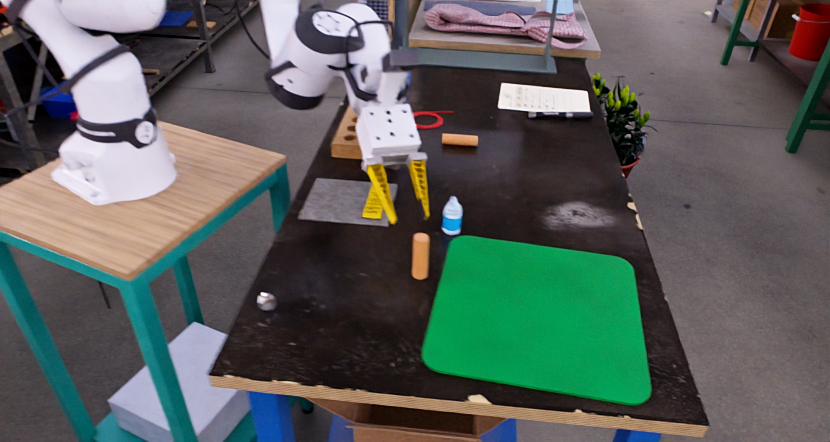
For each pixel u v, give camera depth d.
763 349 1.872
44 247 0.951
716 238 2.348
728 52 3.875
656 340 0.793
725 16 4.431
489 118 1.328
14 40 1.909
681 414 0.697
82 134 0.997
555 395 0.715
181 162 1.152
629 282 0.881
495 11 1.985
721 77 3.749
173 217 1.003
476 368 0.740
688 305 2.028
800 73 3.344
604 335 0.792
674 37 4.370
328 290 0.856
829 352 1.870
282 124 3.049
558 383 0.724
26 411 1.616
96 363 1.756
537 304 0.837
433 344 0.771
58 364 1.244
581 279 0.883
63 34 0.903
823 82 2.730
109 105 0.955
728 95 3.517
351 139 1.190
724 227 2.411
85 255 0.916
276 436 0.840
